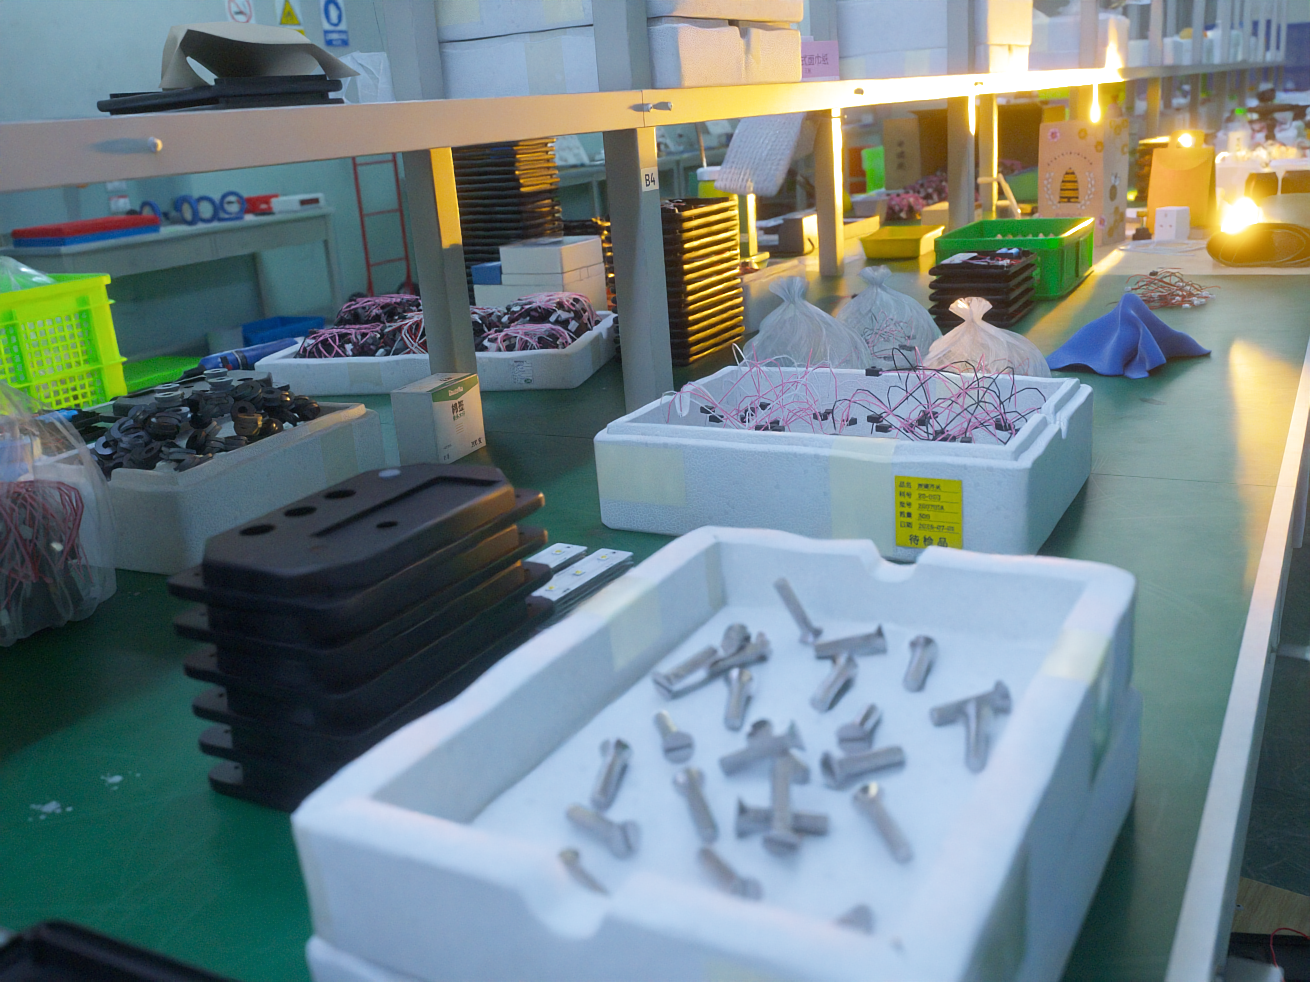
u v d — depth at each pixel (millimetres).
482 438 1337
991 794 408
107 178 688
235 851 610
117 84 5844
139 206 5813
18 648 885
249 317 6671
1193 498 1004
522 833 477
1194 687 697
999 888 366
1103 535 938
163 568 1010
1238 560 871
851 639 602
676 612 639
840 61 2338
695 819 465
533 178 2207
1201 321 1703
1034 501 879
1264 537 909
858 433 1160
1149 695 692
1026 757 433
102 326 2205
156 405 1064
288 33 949
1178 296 1836
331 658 586
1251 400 1283
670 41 1220
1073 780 466
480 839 405
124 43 5858
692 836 466
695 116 1285
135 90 5933
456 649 668
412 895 407
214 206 5706
